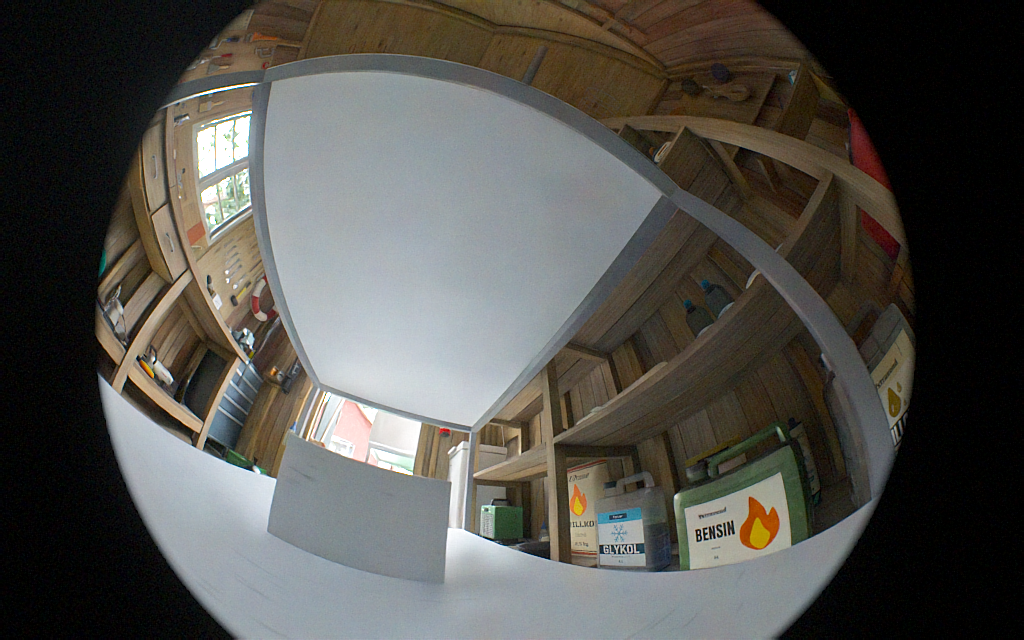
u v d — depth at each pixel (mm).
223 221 765
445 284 566
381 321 665
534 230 461
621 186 374
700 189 479
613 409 473
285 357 1739
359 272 531
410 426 2507
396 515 237
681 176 467
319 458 235
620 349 1095
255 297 1410
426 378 899
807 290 101
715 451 393
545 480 1306
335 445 4343
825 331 75
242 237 1037
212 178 445
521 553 415
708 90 429
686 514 248
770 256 153
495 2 550
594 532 569
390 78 215
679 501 278
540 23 780
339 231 440
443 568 205
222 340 825
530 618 104
